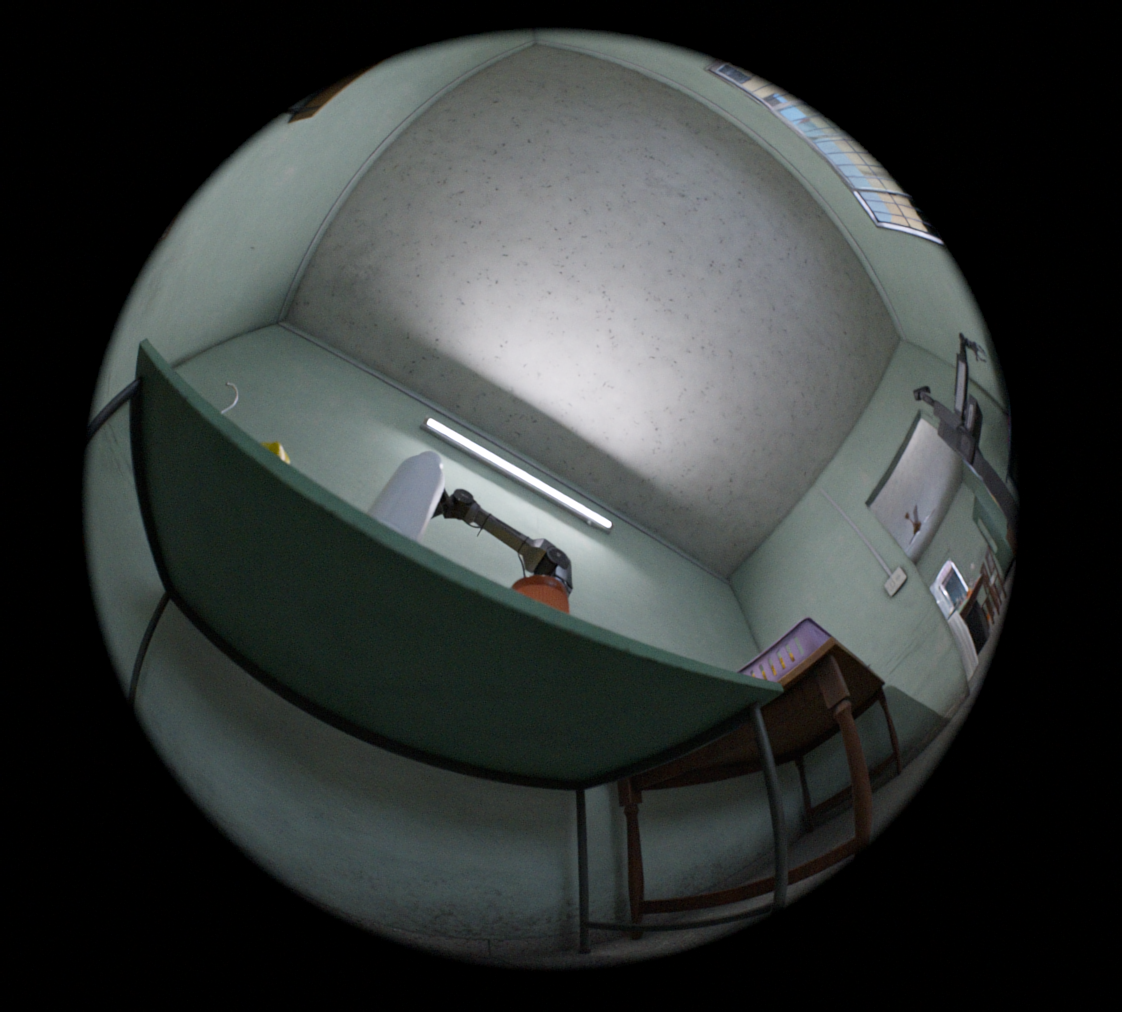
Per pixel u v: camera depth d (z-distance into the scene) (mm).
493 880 399
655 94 795
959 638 666
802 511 2461
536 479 2151
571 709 439
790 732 880
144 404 167
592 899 398
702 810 841
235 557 300
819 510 2285
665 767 730
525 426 2234
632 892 397
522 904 339
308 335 1764
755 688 458
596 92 857
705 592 2415
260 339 1379
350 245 1498
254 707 439
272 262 1103
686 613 2002
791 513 2571
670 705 451
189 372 810
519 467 2136
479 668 377
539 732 490
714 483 2454
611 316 1870
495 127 1093
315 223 1203
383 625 340
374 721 518
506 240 1608
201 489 247
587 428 2244
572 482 2430
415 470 423
